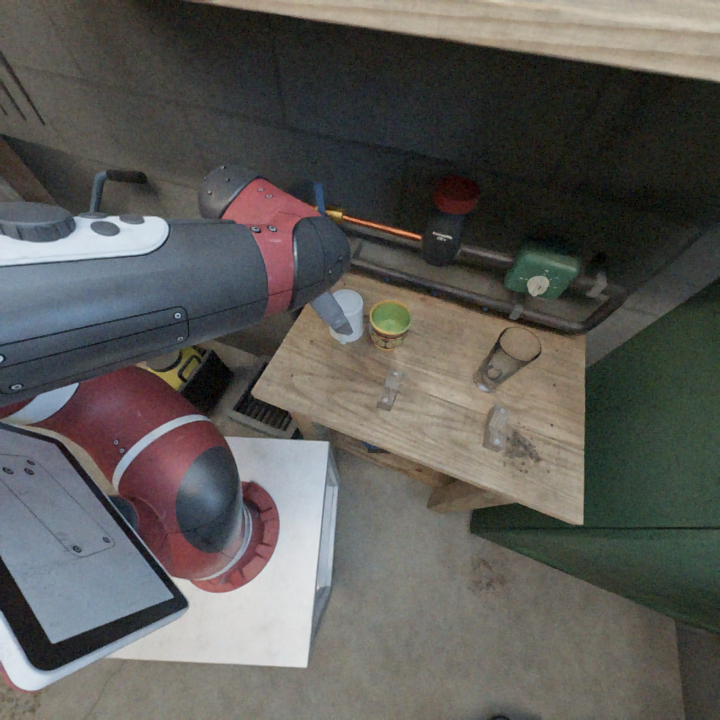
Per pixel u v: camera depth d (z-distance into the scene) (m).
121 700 1.016
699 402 0.478
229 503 0.389
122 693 1.024
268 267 0.225
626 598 1.112
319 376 0.649
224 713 1.006
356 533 1.277
